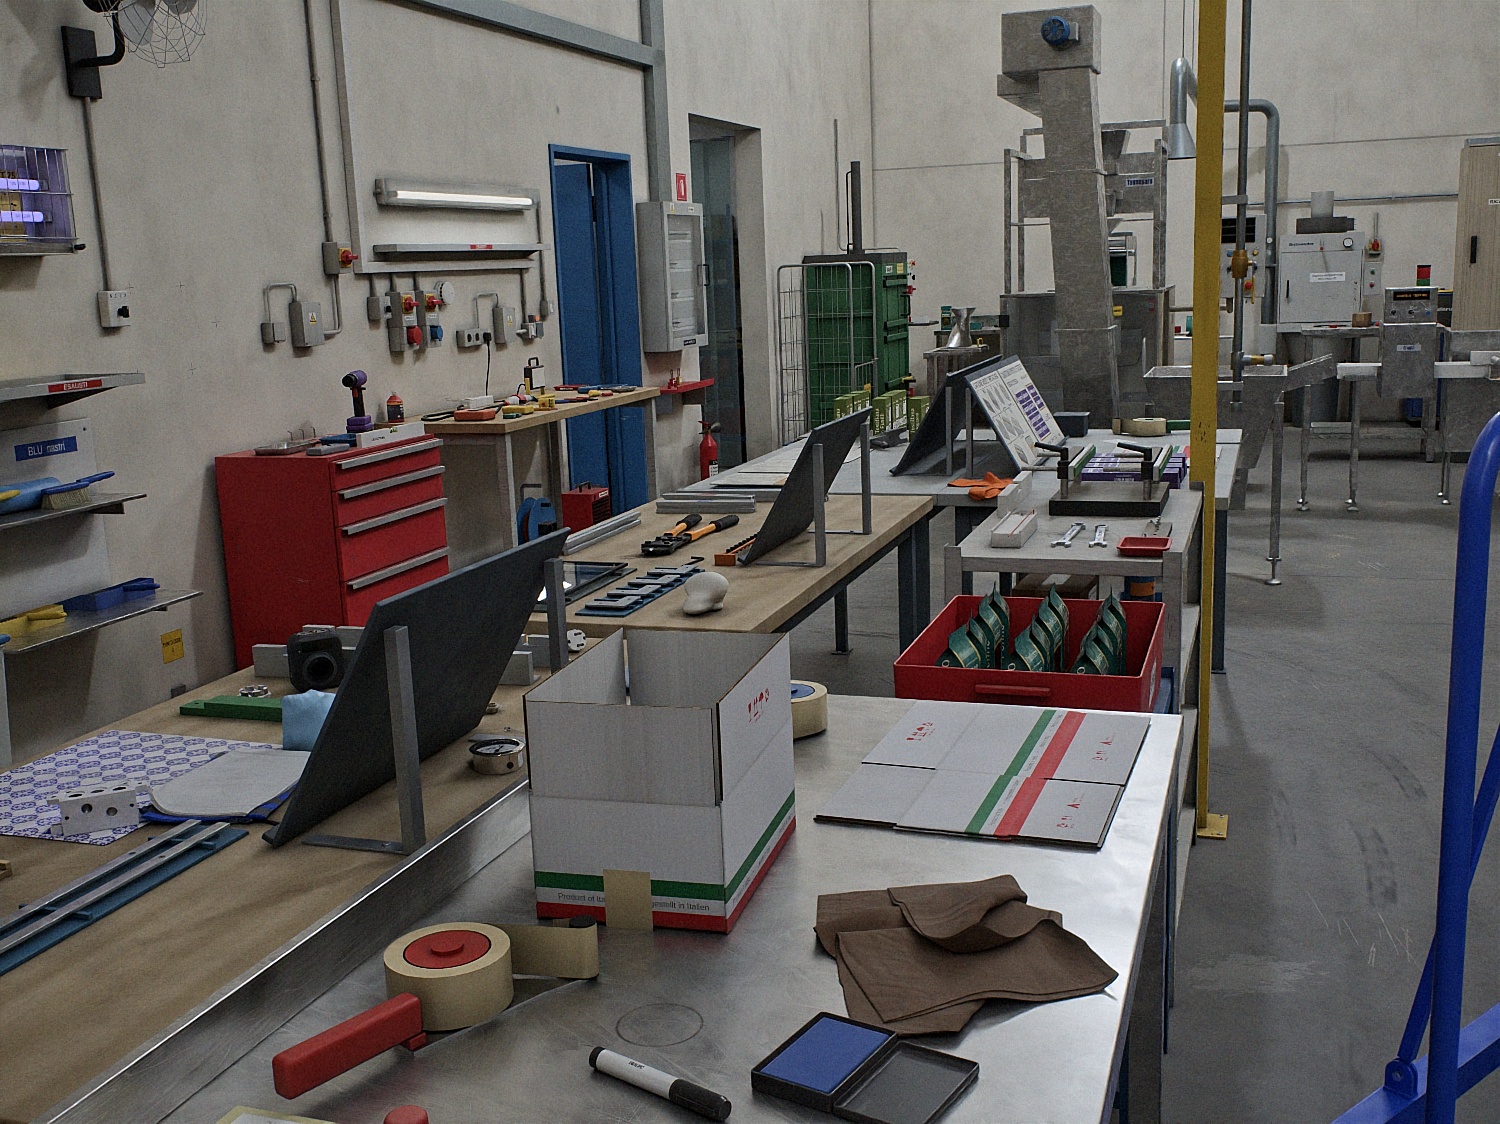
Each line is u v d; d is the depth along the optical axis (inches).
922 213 524.54
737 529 142.43
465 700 78.43
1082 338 268.11
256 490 200.87
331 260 225.59
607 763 56.02
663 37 340.88
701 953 54.90
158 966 55.59
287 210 217.56
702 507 152.93
